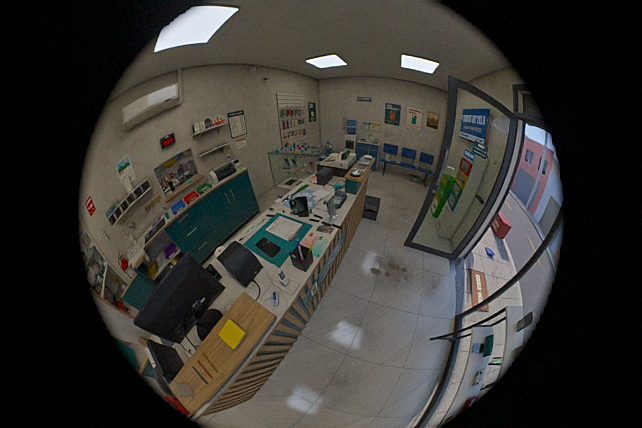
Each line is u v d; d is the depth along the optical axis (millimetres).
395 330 925
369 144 3299
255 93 1743
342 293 1318
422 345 710
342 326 1042
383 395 390
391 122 2949
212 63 757
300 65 1810
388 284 1338
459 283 1099
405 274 1398
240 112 1693
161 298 190
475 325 320
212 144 1524
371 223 2117
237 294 516
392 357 709
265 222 906
